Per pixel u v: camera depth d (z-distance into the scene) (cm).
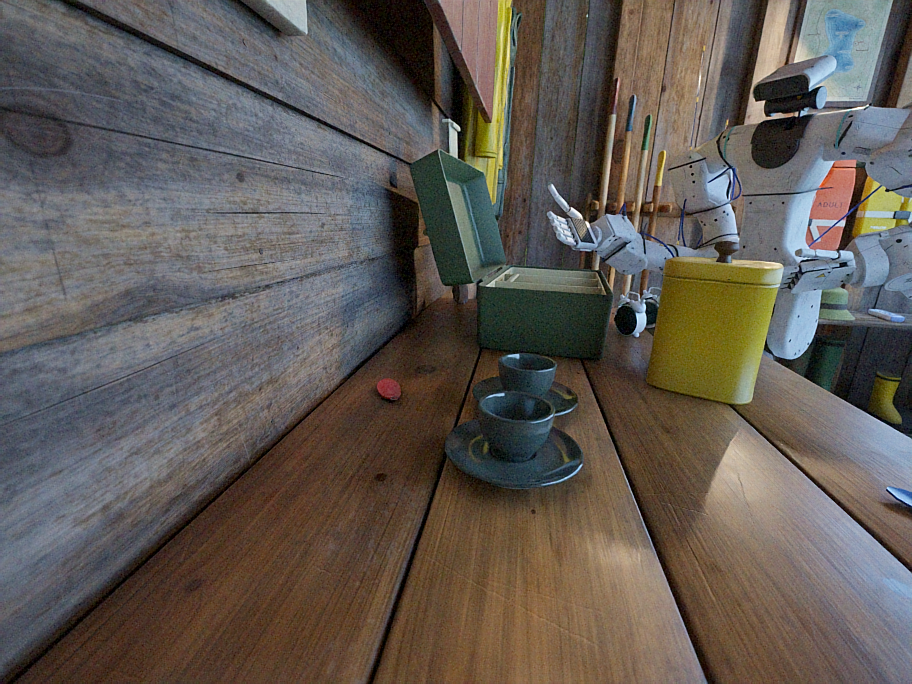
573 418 49.2
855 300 217.3
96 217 24.3
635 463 40.4
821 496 36.4
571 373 63.7
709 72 206.3
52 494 23.2
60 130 22.3
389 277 80.6
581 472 38.7
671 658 22.4
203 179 32.3
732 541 30.9
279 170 42.2
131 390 27.7
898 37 192.7
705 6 199.8
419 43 88.0
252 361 40.2
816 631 24.2
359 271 65.7
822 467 40.9
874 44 193.4
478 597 25.6
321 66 48.4
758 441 45.4
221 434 36.3
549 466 36.9
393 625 23.7
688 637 23.6
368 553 28.6
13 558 21.5
